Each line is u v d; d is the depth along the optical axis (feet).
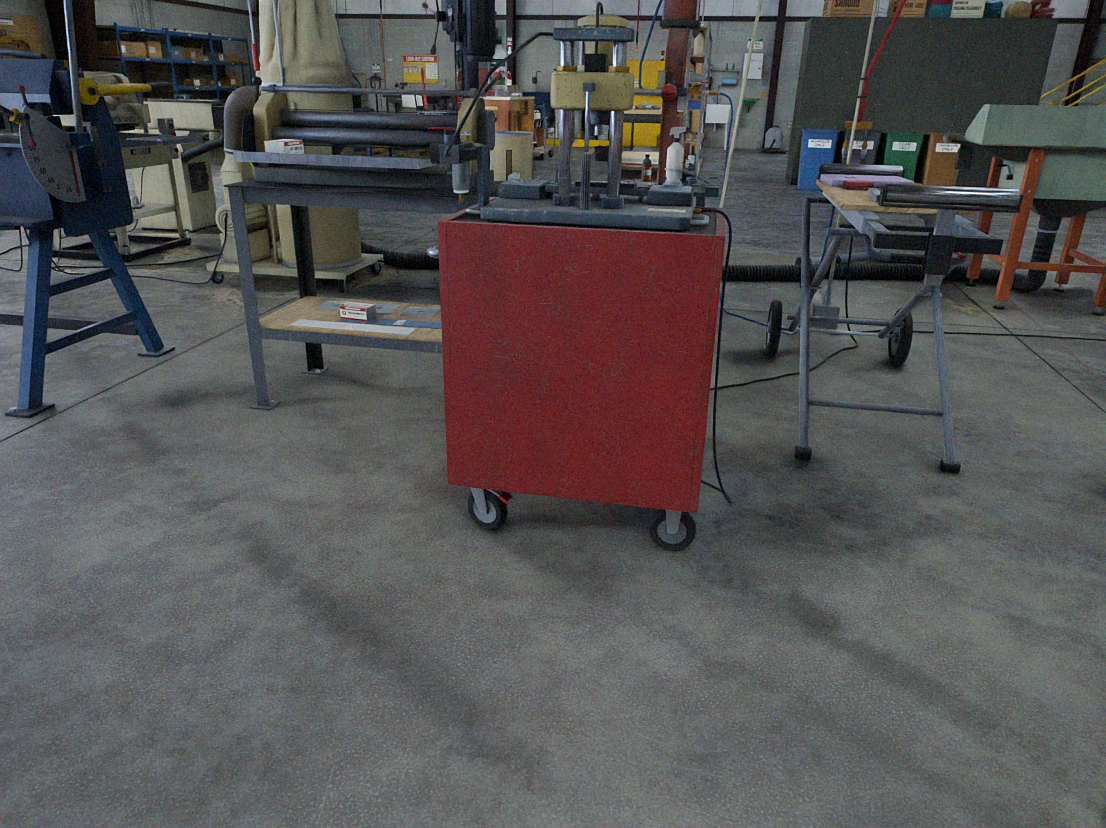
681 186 6.509
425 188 8.538
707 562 6.658
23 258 17.139
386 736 4.815
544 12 53.151
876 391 10.559
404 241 19.875
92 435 8.764
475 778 4.537
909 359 11.861
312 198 8.500
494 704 5.082
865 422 9.558
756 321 13.550
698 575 6.477
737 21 50.620
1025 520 7.426
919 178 31.435
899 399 10.300
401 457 8.407
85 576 6.292
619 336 6.031
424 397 10.027
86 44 38.839
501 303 6.116
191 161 20.061
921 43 30.822
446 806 4.357
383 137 8.528
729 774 4.600
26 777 4.480
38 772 4.514
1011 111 13.429
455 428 6.610
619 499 6.560
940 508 7.609
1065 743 4.873
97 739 4.747
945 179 30.655
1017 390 10.705
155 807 4.313
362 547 6.765
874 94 31.792
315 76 13.655
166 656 5.441
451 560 6.608
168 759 4.619
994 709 5.130
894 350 11.512
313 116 8.801
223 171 15.585
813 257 17.480
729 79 51.582
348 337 9.044
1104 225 24.757
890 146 30.535
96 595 6.064
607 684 5.273
